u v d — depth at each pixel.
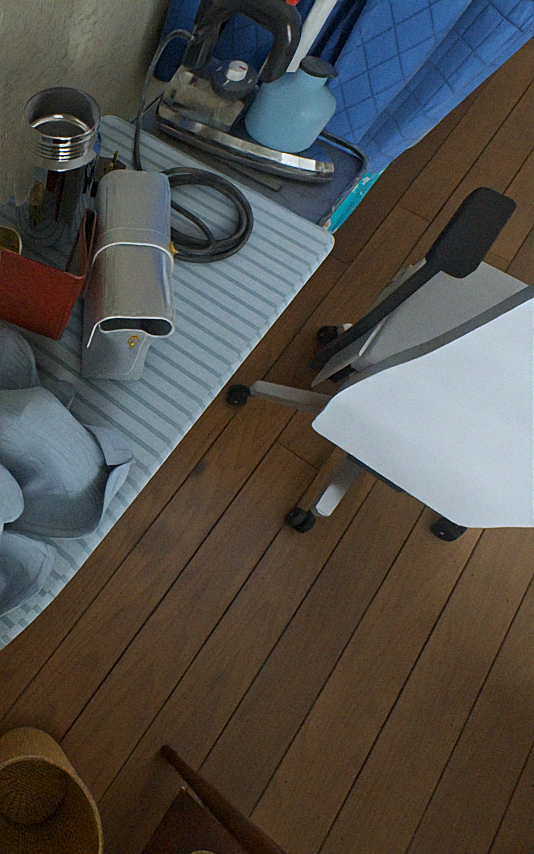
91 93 0.742
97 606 1.197
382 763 1.066
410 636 1.161
